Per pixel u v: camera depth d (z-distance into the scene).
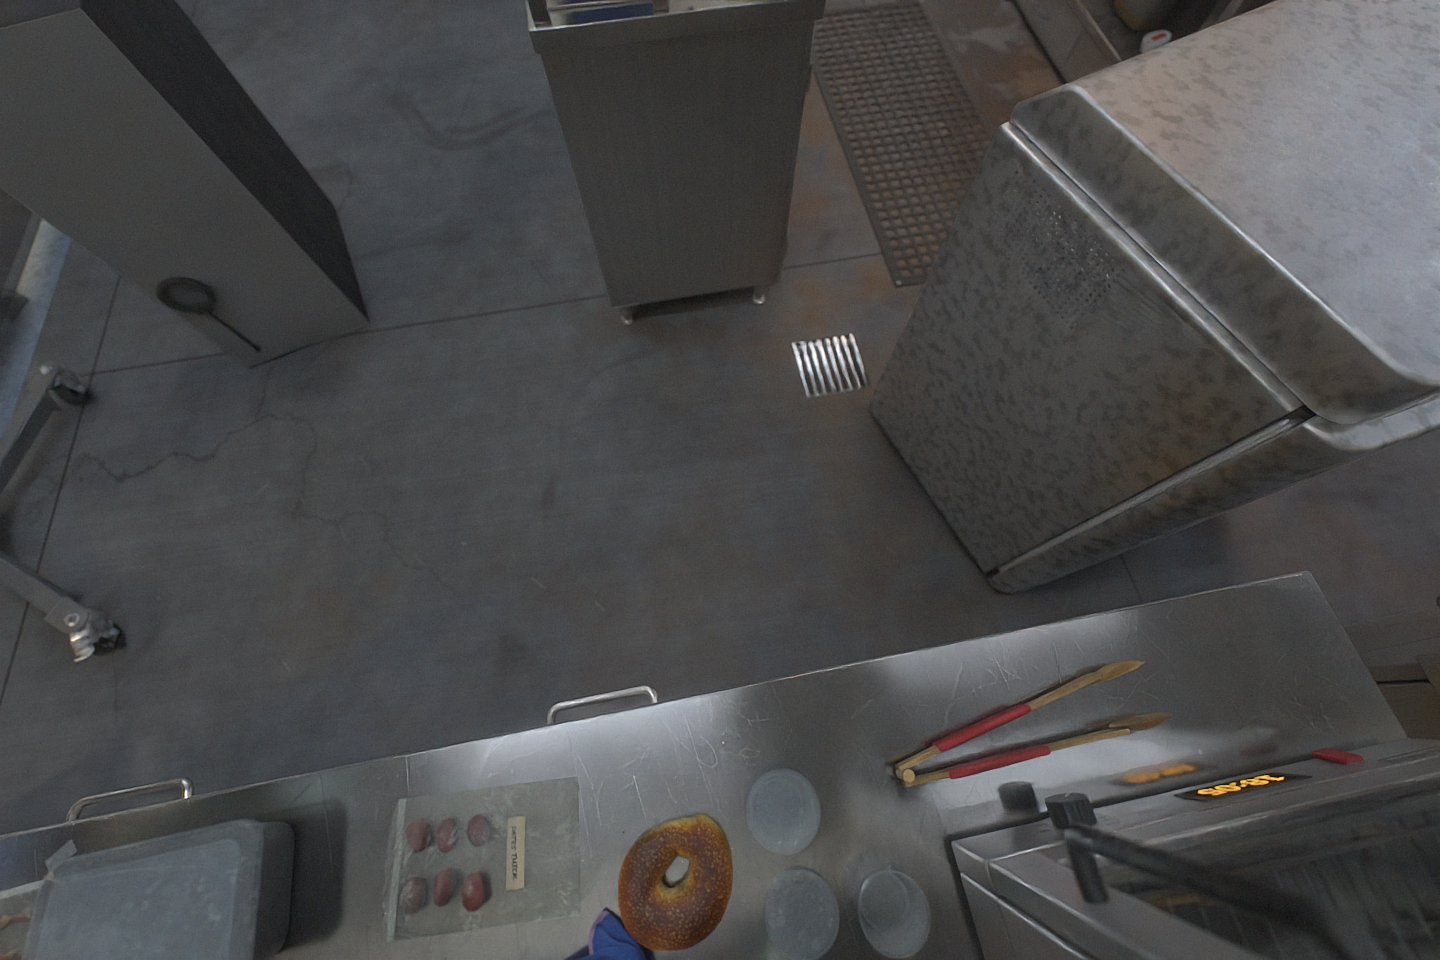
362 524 1.529
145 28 1.178
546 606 1.444
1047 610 1.436
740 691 0.558
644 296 1.647
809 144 2.084
